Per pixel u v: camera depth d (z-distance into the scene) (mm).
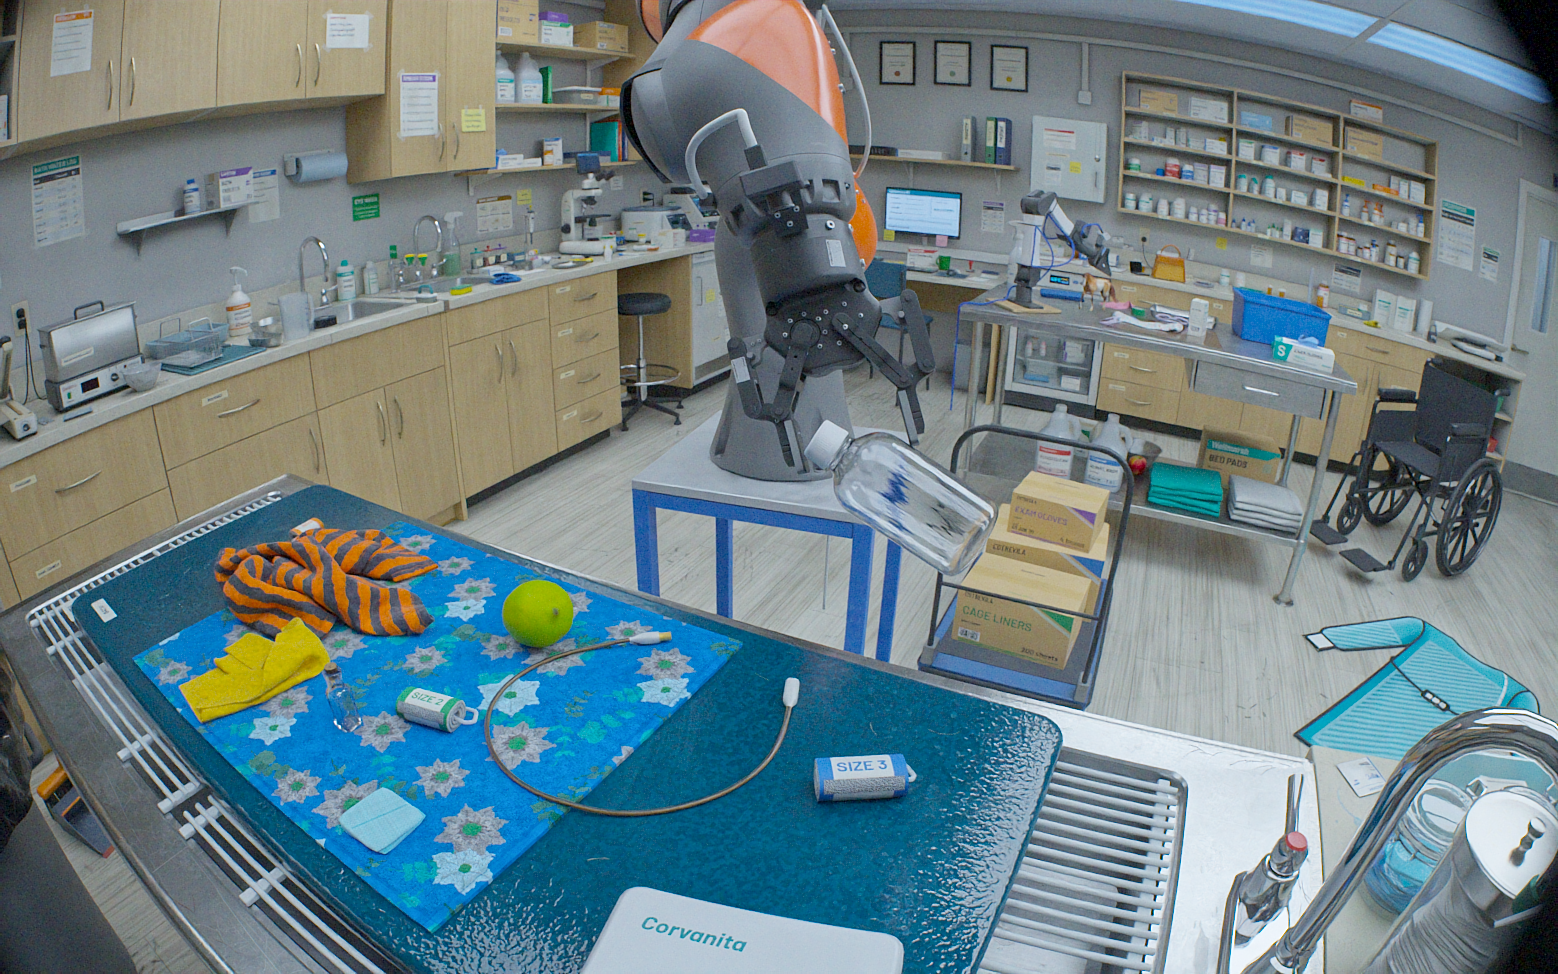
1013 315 2690
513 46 3279
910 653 2377
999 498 3445
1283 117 3672
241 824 527
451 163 3020
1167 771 623
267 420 2250
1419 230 3319
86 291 1978
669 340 4569
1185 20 3547
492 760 606
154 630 735
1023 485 2298
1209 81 3837
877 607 2624
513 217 3863
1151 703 2087
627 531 3125
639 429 4230
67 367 1663
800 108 515
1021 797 574
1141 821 574
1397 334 3333
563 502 3369
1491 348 3146
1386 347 3387
